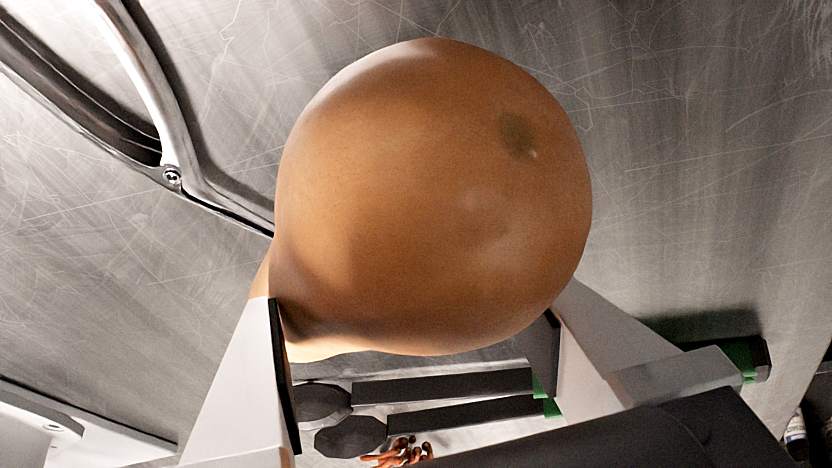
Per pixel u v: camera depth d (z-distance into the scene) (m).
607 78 0.231
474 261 0.127
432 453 0.530
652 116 0.245
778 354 0.417
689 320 0.376
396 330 0.136
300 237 0.134
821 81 0.228
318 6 0.207
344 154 0.126
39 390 0.478
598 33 0.215
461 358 0.416
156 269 0.334
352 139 0.126
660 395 0.128
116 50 0.204
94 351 0.417
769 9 0.204
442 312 0.131
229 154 0.264
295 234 0.135
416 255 0.125
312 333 0.169
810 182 0.275
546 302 0.140
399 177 0.122
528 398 0.450
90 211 0.295
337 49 0.222
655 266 0.330
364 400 0.429
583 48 0.220
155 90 0.219
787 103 0.237
